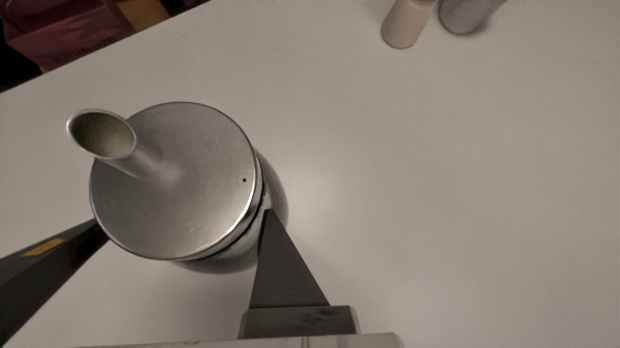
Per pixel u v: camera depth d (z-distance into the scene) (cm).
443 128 47.0
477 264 44.2
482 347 42.5
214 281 40.4
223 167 12.5
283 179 43.3
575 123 49.4
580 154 48.6
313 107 45.4
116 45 43.9
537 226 46.0
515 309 43.8
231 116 43.9
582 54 51.5
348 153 44.8
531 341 43.3
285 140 44.2
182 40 44.9
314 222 42.8
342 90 46.3
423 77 47.9
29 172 40.1
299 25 47.2
